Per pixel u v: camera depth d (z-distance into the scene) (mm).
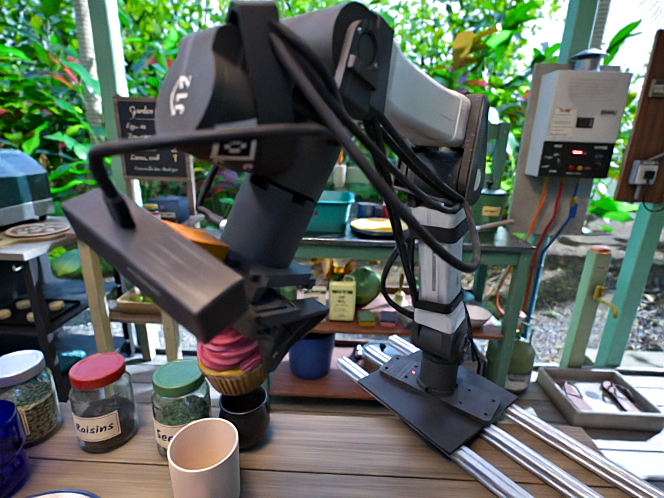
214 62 180
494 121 3924
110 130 1778
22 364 511
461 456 508
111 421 507
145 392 1798
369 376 662
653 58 1602
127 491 463
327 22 227
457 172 422
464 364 1634
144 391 1805
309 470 501
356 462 516
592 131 1572
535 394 1878
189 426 455
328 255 1449
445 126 387
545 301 3421
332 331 1544
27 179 1674
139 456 513
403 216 208
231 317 181
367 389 632
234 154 206
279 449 533
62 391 1544
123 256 181
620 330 2020
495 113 3963
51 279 1956
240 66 198
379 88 262
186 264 179
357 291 1716
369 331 1540
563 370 1944
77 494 441
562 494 478
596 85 1516
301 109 229
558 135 1580
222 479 412
